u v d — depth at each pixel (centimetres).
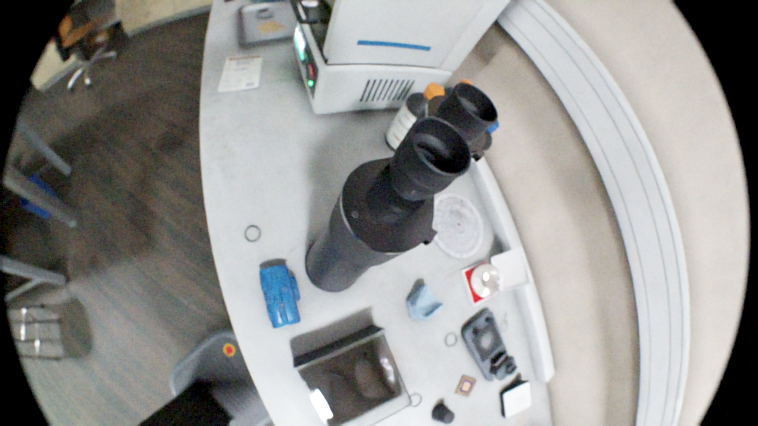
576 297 44.1
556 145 41.3
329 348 38.0
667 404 15.3
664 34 10.3
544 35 29.0
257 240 42.1
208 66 47.6
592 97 26.6
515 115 48.1
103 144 94.6
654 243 22.4
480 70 51.6
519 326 54.7
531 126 45.4
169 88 120.3
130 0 83.8
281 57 54.9
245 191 43.6
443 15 32.5
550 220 47.8
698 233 15.8
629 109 21.2
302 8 41.1
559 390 49.3
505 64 44.6
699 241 15.7
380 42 36.5
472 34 38.1
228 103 46.9
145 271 93.5
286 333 39.4
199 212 111.7
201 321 98.7
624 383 30.2
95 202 87.0
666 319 19.8
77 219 78.9
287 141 48.9
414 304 45.3
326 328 41.8
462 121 18.5
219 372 75.9
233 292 38.4
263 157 46.4
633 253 26.5
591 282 40.0
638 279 25.8
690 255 17.7
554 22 25.8
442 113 19.6
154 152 108.7
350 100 50.3
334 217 20.4
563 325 48.2
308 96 53.6
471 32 37.5
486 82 51.7
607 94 23.8
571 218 42.6
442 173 14.6
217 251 39.2
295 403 36.2
